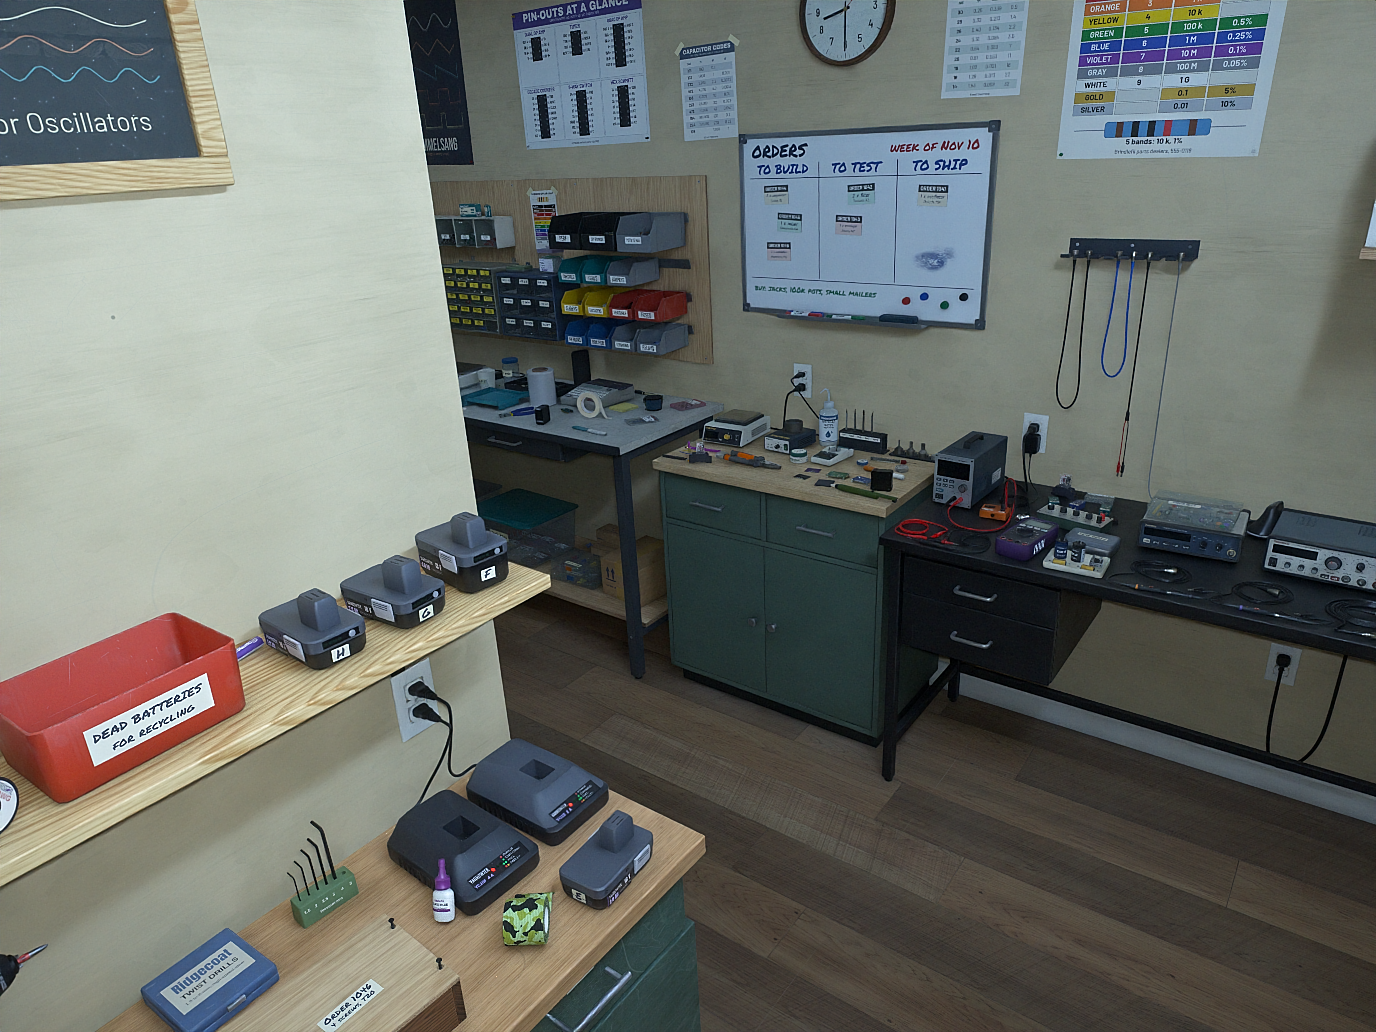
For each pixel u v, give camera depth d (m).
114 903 1.082
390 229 1.202
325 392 1.173
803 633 2.849
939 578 2.390
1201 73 2.165
